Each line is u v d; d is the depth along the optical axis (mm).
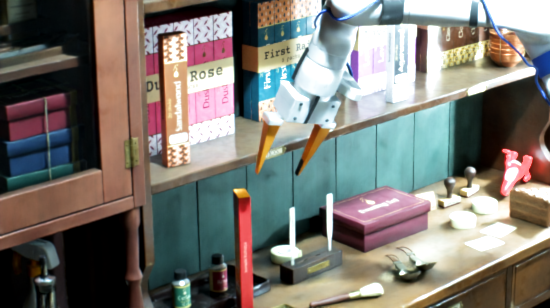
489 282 2547
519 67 2853
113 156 1910
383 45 2625
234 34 2406
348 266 2494
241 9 2408
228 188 2468
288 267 2406
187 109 2150
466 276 2461
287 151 2299
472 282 2478
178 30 2200
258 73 2392
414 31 2693
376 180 2809
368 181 2789
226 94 2313
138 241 1993
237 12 2401
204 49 2253
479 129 3071
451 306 2458
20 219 1798
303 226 2654
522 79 2969
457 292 2471
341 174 2716
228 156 2216
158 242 2354
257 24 2367
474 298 2517
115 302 2170
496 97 3031
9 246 1791
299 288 2388
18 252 2022
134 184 1951
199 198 2414
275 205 2578
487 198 2826
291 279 2403
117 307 2169
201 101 2271
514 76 2805
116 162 1916
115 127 1903
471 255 2558
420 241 2626
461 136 3020
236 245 2251
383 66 2637
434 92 2641
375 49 2608
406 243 2615
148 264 2088
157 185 2077
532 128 2976
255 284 2385
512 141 3024
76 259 2239
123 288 2144
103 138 1889
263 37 2384
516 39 2823
